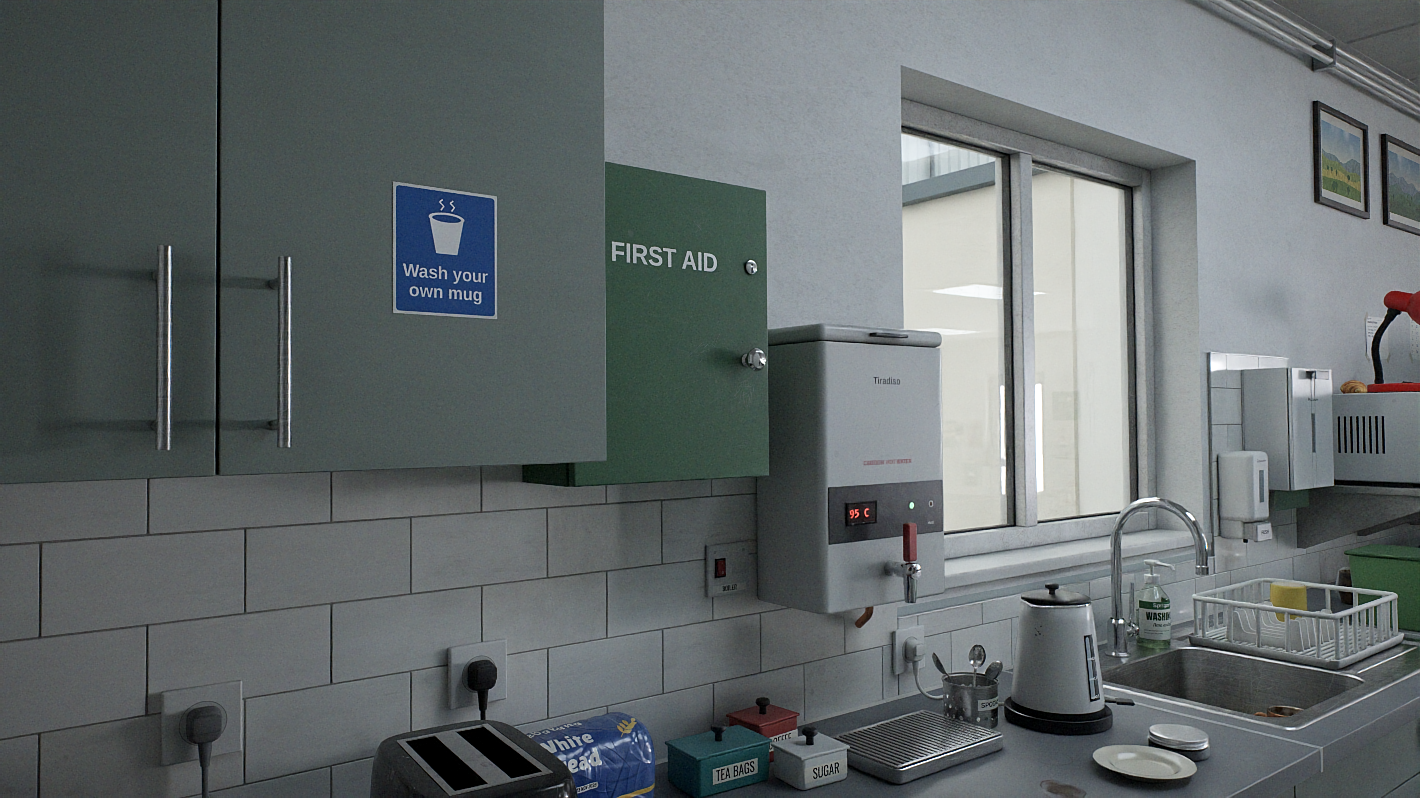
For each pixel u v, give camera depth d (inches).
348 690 47.76
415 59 37.62
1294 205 117.85
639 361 51.64
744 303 56.18
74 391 30.59
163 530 43.05
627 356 51.19
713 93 63.21
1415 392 105.35
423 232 37.63
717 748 54.38
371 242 36.41
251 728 45.04
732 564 62.17
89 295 30.89
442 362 37.99
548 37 41.20
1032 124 89.89
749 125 65.03
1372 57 131.45
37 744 40.10
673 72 61.28
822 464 58.83
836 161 69.98
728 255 55.54
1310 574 117.15
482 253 39.11
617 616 57.31
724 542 62.33
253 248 33.89
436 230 37.95
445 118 38.31
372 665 48.50
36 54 30.19
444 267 38.11
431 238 37.82
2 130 29.62
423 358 37.53
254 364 33.82
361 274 36.15
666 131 60.84
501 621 52.80
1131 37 95.46
